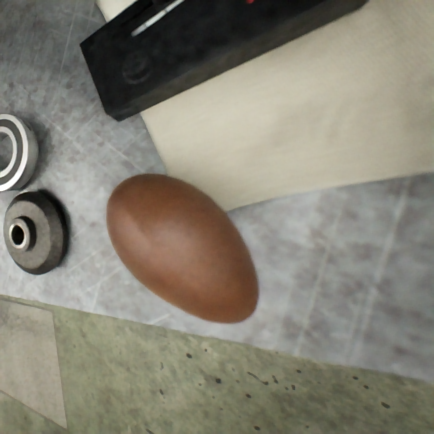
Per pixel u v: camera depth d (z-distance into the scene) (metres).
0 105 0.262
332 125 0.102
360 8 0.100
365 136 0.096
